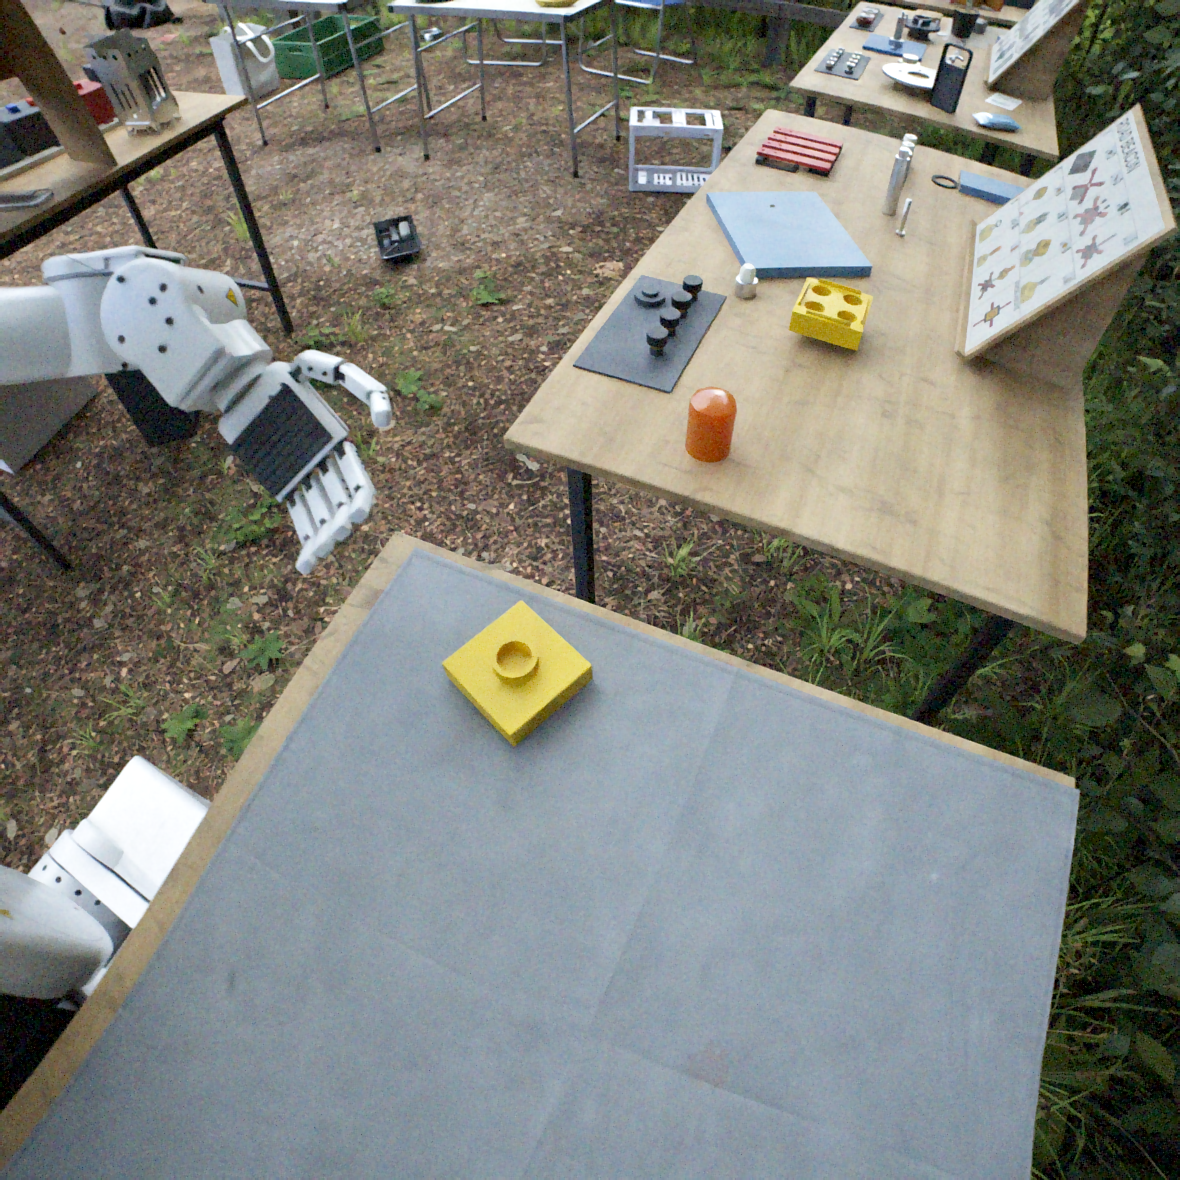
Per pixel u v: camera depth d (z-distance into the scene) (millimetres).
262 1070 458
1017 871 549
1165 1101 785
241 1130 434
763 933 529
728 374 890
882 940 522
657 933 530
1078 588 714
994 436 842
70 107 1262
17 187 1309
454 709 635
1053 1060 967
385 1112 447
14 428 1791
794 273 1019
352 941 518
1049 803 581
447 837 570
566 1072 469
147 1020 471
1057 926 520
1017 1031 476
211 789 1333
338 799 585
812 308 916
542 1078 466
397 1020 486
